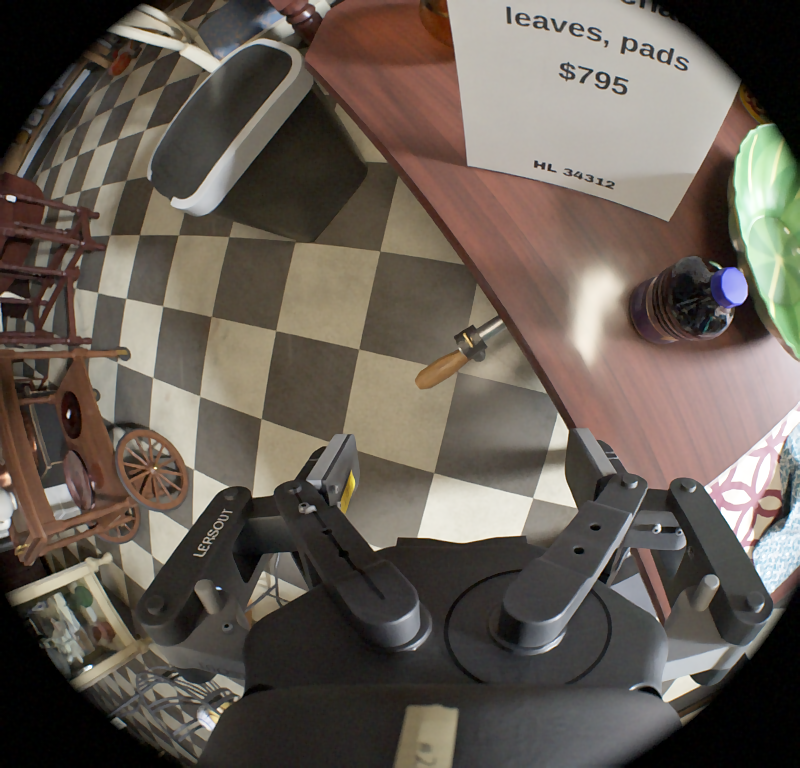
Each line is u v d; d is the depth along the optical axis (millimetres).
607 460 113
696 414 320
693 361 320
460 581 75
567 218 350
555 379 361
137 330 1514
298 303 1275
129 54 1590
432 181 384
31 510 751
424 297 1163
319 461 131
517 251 365
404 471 1201
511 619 56
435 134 380
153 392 1492
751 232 281
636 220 329
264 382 1323
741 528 300
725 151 285
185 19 1487
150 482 1289
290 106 682
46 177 1930
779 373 285
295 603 71
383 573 69
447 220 382
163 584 71
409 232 1166
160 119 1488
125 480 1135
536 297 363
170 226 1444
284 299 1290
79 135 1778
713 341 312
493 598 69
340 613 68
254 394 1337
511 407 1108
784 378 283
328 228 1238
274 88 636
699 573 65
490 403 1124
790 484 277
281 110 673
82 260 1673
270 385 1317
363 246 1207
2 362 859
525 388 1095
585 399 354
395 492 1212
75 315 1695
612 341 344
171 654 61
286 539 110
